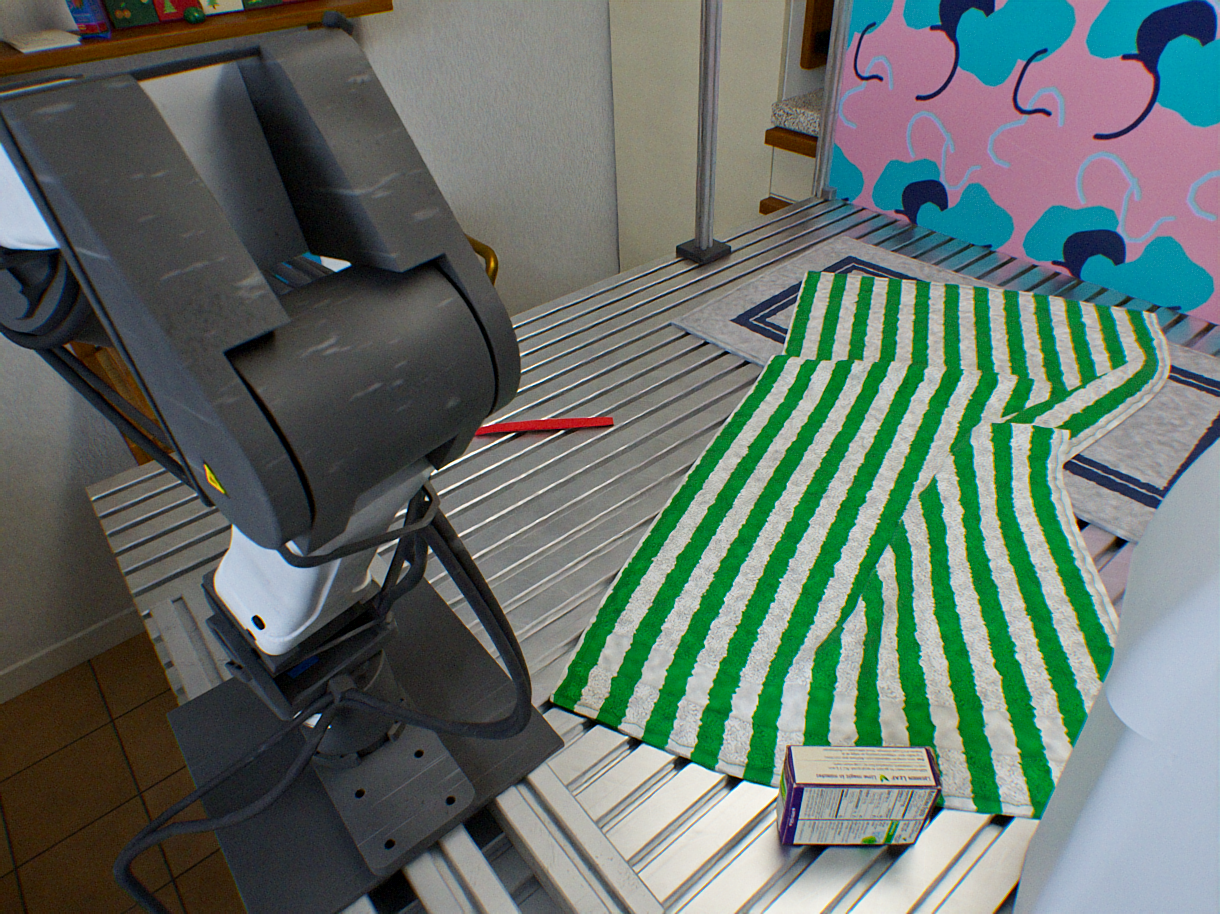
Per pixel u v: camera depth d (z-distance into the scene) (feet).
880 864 1.621
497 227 5.990
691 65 5.293
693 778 1.739
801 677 1.858
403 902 1.560
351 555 1.028
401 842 1.468
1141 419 2.662
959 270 3.644
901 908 1.518
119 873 1.490
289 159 0.749
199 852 4.362
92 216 0.577
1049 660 1.929
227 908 4.128
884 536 2.278
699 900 1.543
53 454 4.694
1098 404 2.656
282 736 1.470
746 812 1.676
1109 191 3.241
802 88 4.986
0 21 3.658
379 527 1.002
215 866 4.299
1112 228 3.293
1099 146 3.198
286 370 0.654
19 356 4.342
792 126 4.807
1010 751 1.747
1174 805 0.920
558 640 2.047
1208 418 2.653
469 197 5.710
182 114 0.701
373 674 1.535
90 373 1.398
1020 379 2.752
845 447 2.603
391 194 0.724
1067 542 2.234
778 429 2.693
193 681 1.829
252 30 3.914
